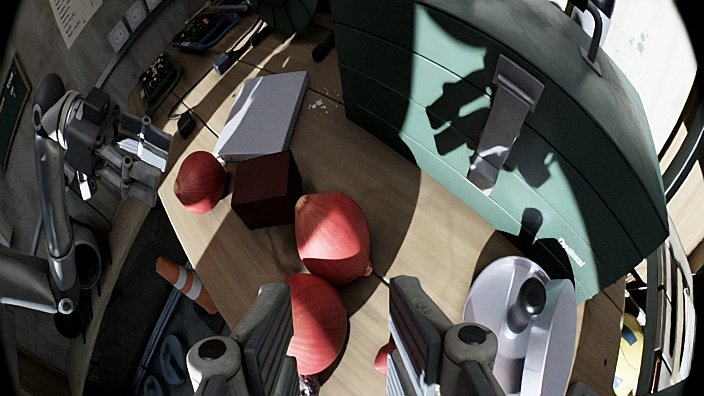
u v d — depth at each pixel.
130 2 0.471
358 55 0.239
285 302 0.087
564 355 0.134
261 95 0.365
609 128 0.084
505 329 0.180
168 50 0.680
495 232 0.241
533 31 0.129
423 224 0.259
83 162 0.145
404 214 0.267
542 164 0.149
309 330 0.159
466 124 0.194
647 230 0.065
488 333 0.051
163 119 0.449
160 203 0.977
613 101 0.093
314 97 0.367
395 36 0.190
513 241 0.228
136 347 0.972
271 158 0.259
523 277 0.196
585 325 0.167
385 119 0.278
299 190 0.283
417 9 0.157
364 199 0.282
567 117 0.110
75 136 0.123
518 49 0.118
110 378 0.753
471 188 0.238
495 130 0.161
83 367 0.408
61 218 0.151
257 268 0.264
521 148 0.160
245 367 0.059
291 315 0.096
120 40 0.483
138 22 0.526
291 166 0.260
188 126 0.381
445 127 0.216
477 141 0.195
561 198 0.147
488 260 0.230
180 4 0.690
